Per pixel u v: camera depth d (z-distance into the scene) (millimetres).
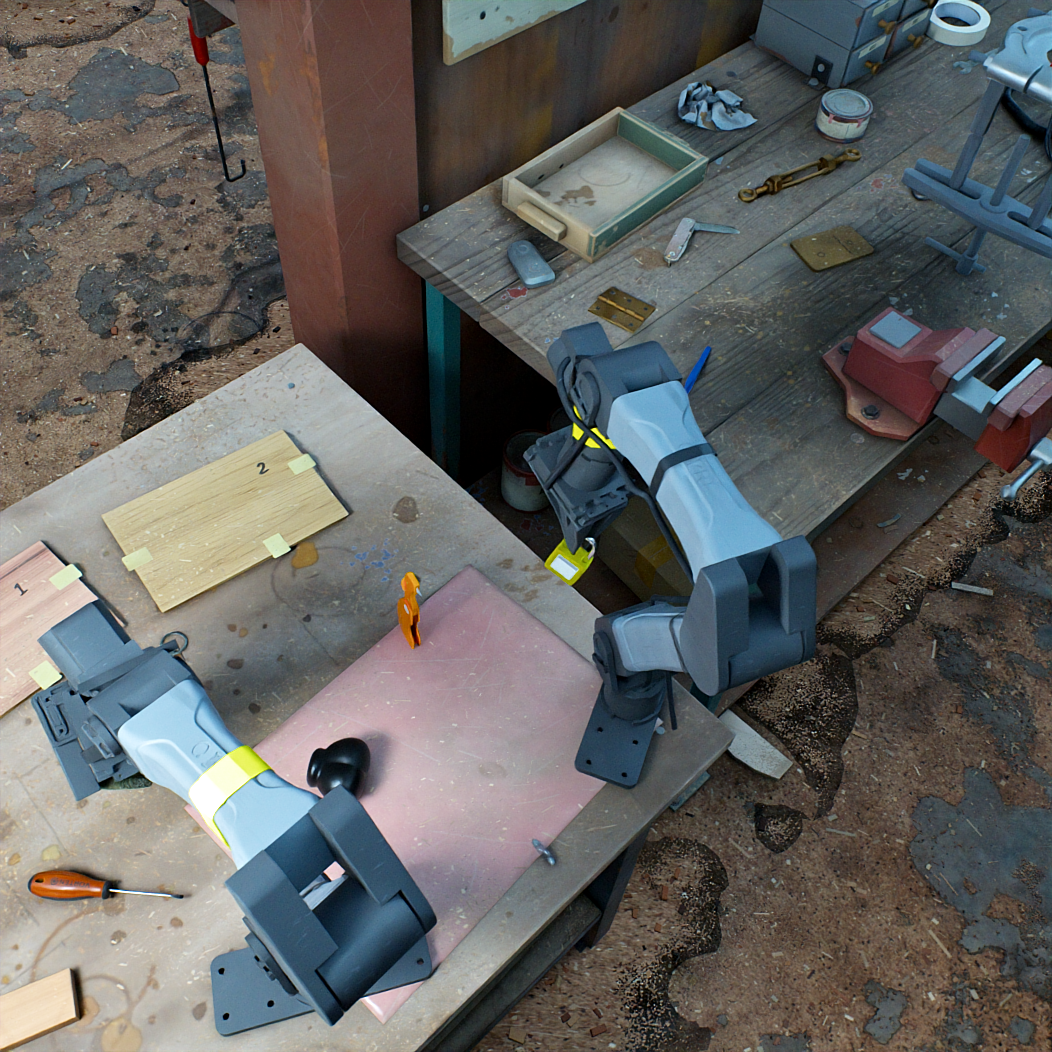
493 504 2128
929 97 1847
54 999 999
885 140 1770
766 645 853
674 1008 1779
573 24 1625
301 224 1549
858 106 1748
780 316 1513
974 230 1644
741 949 1839
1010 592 2295
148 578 1270
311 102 1340
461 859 1104
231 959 1029
